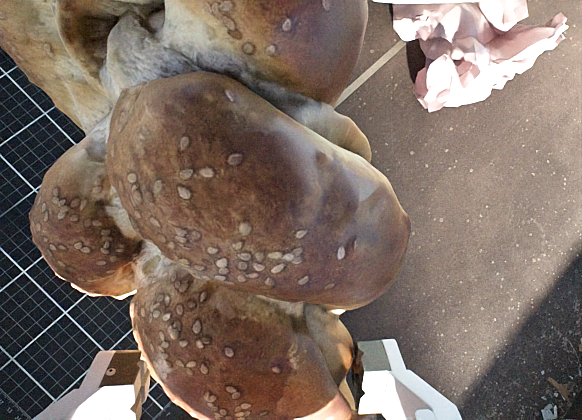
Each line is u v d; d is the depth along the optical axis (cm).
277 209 9.0
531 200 53.4
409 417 14.5
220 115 8.9
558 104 56.7
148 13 11.6
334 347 14.9
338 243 10.0
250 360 12.2
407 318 47.2
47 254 13.3
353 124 12.7
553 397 49.7
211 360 12.2
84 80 13.2
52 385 38.3
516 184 53.2
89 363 39.3
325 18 9.9
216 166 8.7
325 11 9.8
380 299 46.8
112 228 12.9
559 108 56.6
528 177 53.8
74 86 13.3
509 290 50.6
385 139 50.1
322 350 14.4
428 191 50.3
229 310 12.3
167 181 8.7
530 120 55.3
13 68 41.8
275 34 9.5
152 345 12.7
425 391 14.3
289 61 10.0
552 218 53.6
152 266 13.4
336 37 10.3
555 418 49.1
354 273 10.6
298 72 10.3
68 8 11.0
